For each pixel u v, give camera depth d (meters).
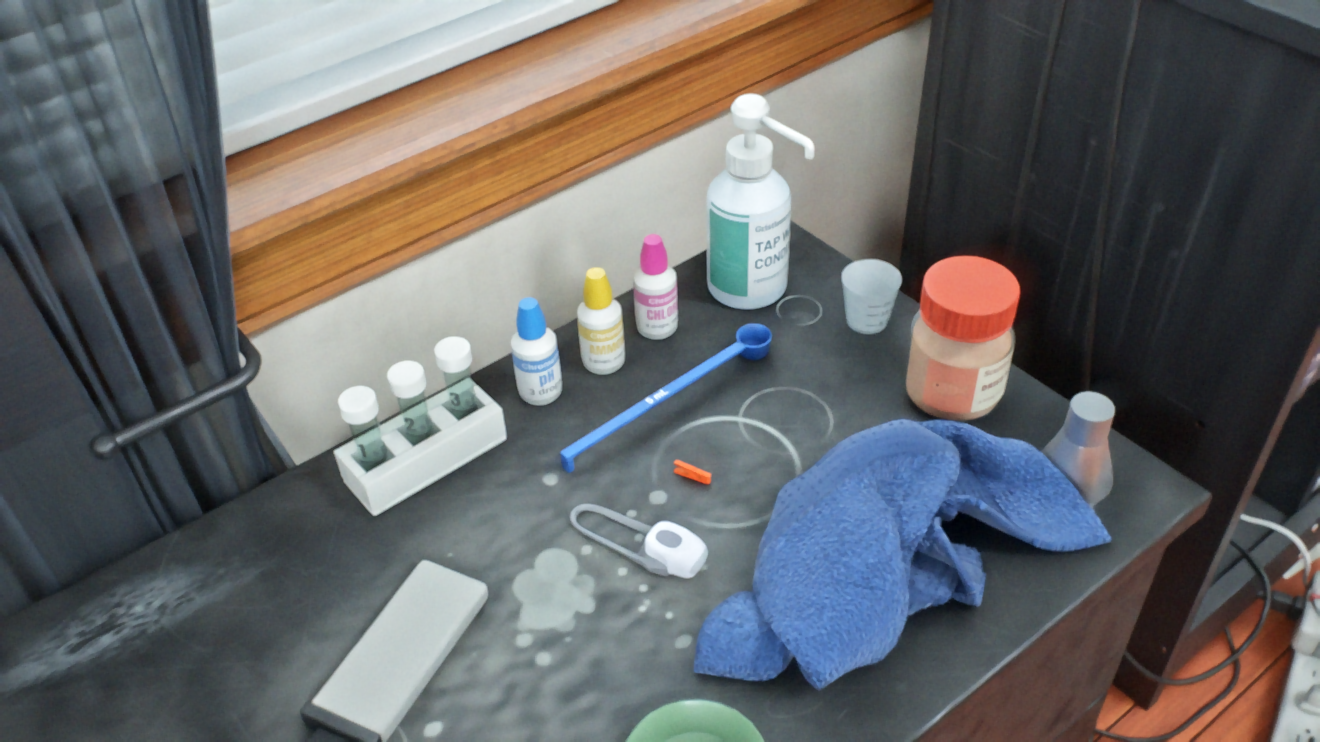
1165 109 0.883
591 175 0.985
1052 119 0.967
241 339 0.776
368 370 0.960
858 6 1.074
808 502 0.715
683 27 0.916
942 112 1.058
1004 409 0.825
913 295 1.169
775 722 0.662
